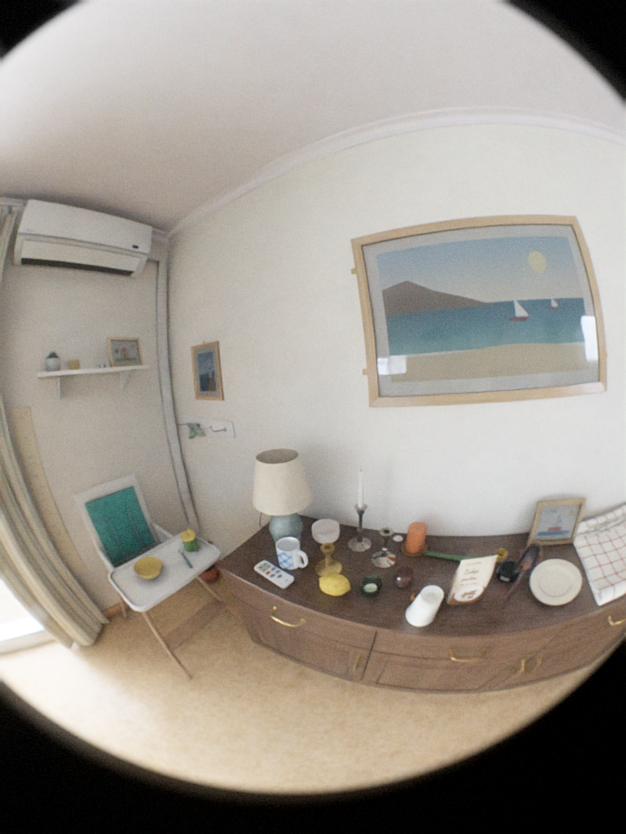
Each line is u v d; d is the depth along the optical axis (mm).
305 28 198
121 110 378
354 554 701
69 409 907
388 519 805
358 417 859
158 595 525
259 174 976
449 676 216
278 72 393
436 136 562
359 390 852
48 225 612
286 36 232
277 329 1019
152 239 1346
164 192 978
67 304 904
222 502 1320
